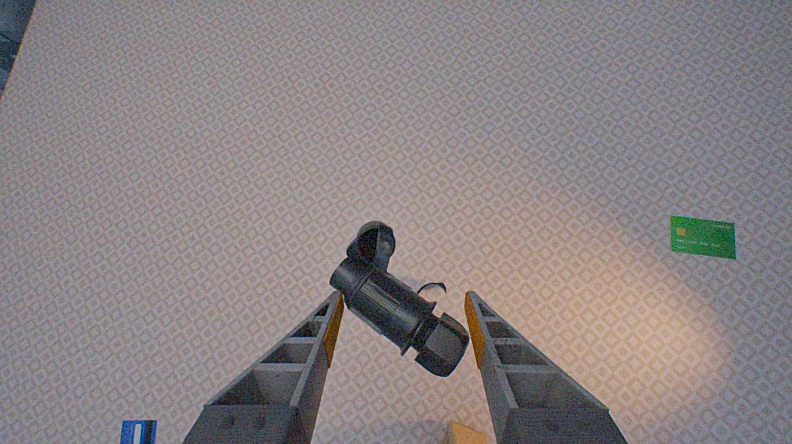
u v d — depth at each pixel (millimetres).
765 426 352
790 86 430
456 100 464
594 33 470
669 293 388
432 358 139
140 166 481
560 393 106
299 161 463
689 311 382
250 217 450
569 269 402
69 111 513
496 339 121
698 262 393
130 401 410
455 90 467
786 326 371
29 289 453
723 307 380
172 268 443
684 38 457
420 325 139
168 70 515
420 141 455
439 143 452
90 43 539
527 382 108
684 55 451
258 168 465
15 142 508
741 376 364
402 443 376
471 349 392
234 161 471
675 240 399
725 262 390
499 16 488
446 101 465
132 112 503
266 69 501
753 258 389
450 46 484
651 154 425
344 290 156
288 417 91
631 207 413
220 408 94
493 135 448
